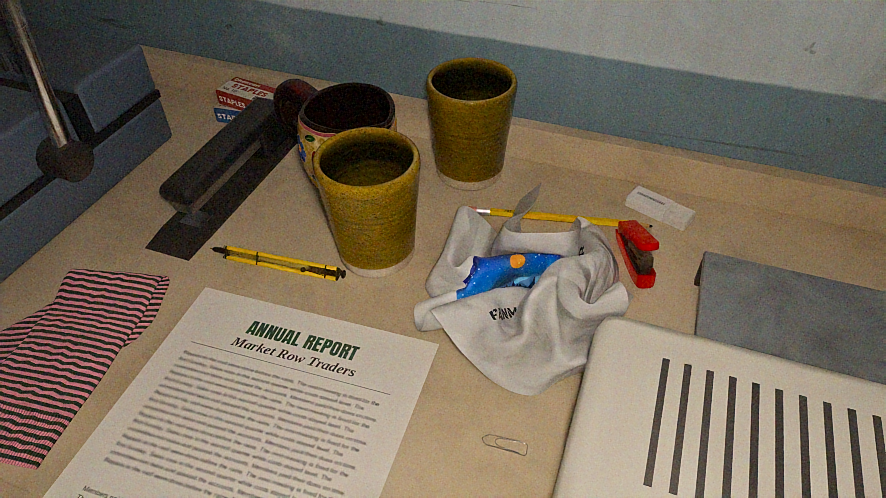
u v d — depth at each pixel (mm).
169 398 476
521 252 496
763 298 503
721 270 525
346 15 667
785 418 340
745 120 594
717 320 487
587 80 622
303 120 569
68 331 513
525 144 674
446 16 629
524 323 470
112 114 623
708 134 615
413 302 544
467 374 492
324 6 669
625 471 319
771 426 337
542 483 429
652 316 532
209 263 578
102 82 603
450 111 573
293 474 433
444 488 427
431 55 663
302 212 627
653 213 615
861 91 543
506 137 616
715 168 616
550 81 636
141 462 440
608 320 392
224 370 494
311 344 511
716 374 360
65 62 608
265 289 555
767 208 625
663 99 608
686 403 346
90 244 596
